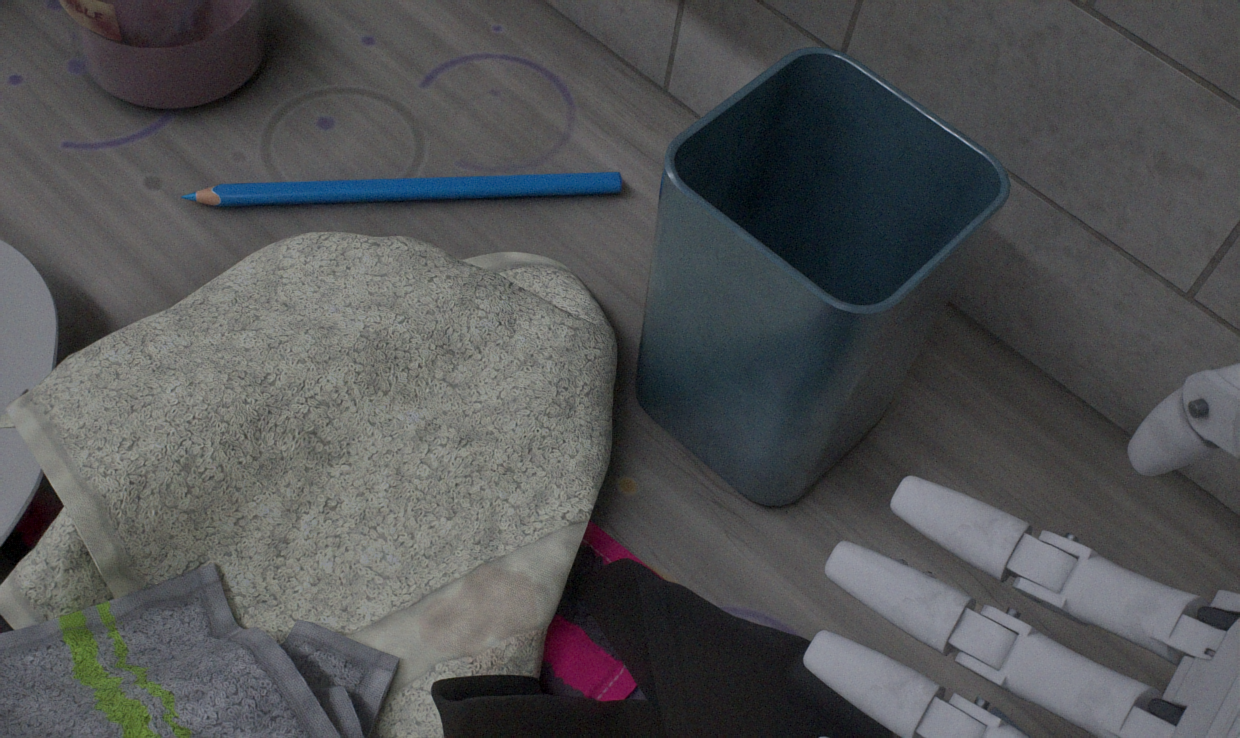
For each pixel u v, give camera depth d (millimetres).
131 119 574
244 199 547
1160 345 498
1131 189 468
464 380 477
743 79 572
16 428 467
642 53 608
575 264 556
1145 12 426
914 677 302
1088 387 536
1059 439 534
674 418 500
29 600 425
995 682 293
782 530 499
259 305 475
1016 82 476
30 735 393
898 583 310
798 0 525
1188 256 467
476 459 465
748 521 499
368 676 427
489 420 471
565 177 570
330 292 481
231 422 441
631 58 616
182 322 467
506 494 465
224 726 394
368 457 458
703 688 449
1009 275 531
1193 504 524
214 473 438
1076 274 507
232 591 449
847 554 317
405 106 594
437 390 473
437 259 493
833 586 488
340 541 456
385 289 481
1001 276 534
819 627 479
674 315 457
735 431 474
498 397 475
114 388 440
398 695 431
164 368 448
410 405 468
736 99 435
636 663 456
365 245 491
